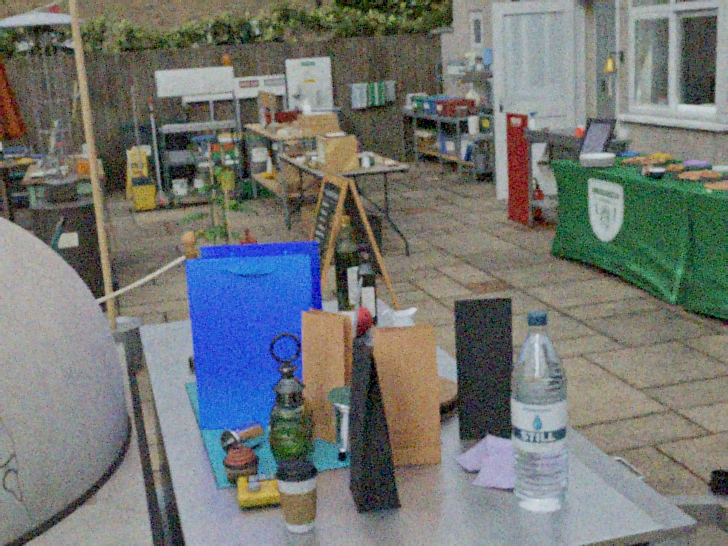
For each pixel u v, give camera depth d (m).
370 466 1.597
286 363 1.755
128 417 2.066
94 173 5.360
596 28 12.432
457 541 1.497
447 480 1.704
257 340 1.951
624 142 7.946
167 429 2.015
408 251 8.095
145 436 2.122
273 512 1.627
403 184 12.159
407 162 14.285
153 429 4.720
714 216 5.776
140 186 11.145
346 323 1.851
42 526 1.610
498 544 1.481
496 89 10.272
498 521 1.551
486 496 1.637
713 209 5.775
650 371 5.085
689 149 8.598
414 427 1.760
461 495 1.646
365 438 1.589
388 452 1.595
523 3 10.141
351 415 1.664
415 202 10.764
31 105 12.833
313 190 9.925
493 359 1.842
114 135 13.192
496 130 10.367
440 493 1.658
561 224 7.696
